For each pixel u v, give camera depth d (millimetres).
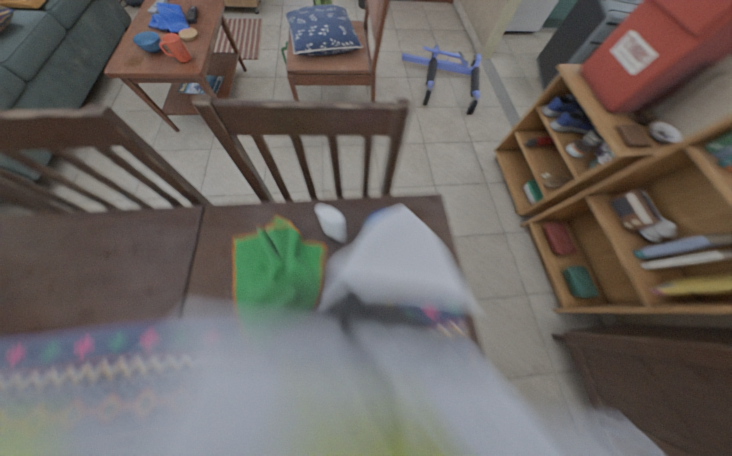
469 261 1259
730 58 735
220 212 478
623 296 1063
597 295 1077
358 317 87
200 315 397
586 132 1106
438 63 1837
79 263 419
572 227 1284
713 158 665
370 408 51
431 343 72
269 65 1820
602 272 1146
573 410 1008
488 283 1216
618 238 907
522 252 1302
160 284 414
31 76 1166
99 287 405
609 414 855
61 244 431
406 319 86
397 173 1471
